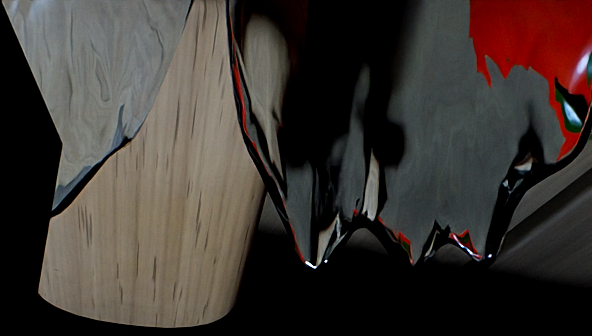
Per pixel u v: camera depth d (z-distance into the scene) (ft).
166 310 1.313
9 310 0.246
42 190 0.270
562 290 1.705
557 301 1.744
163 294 1.270
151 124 0.937
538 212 1.536
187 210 1.077
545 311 1.783
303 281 1.687
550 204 1.509
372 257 1.635
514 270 1.649
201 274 1.213
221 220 1.092
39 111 0.272
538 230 1.541
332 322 1.686
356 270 1.680
